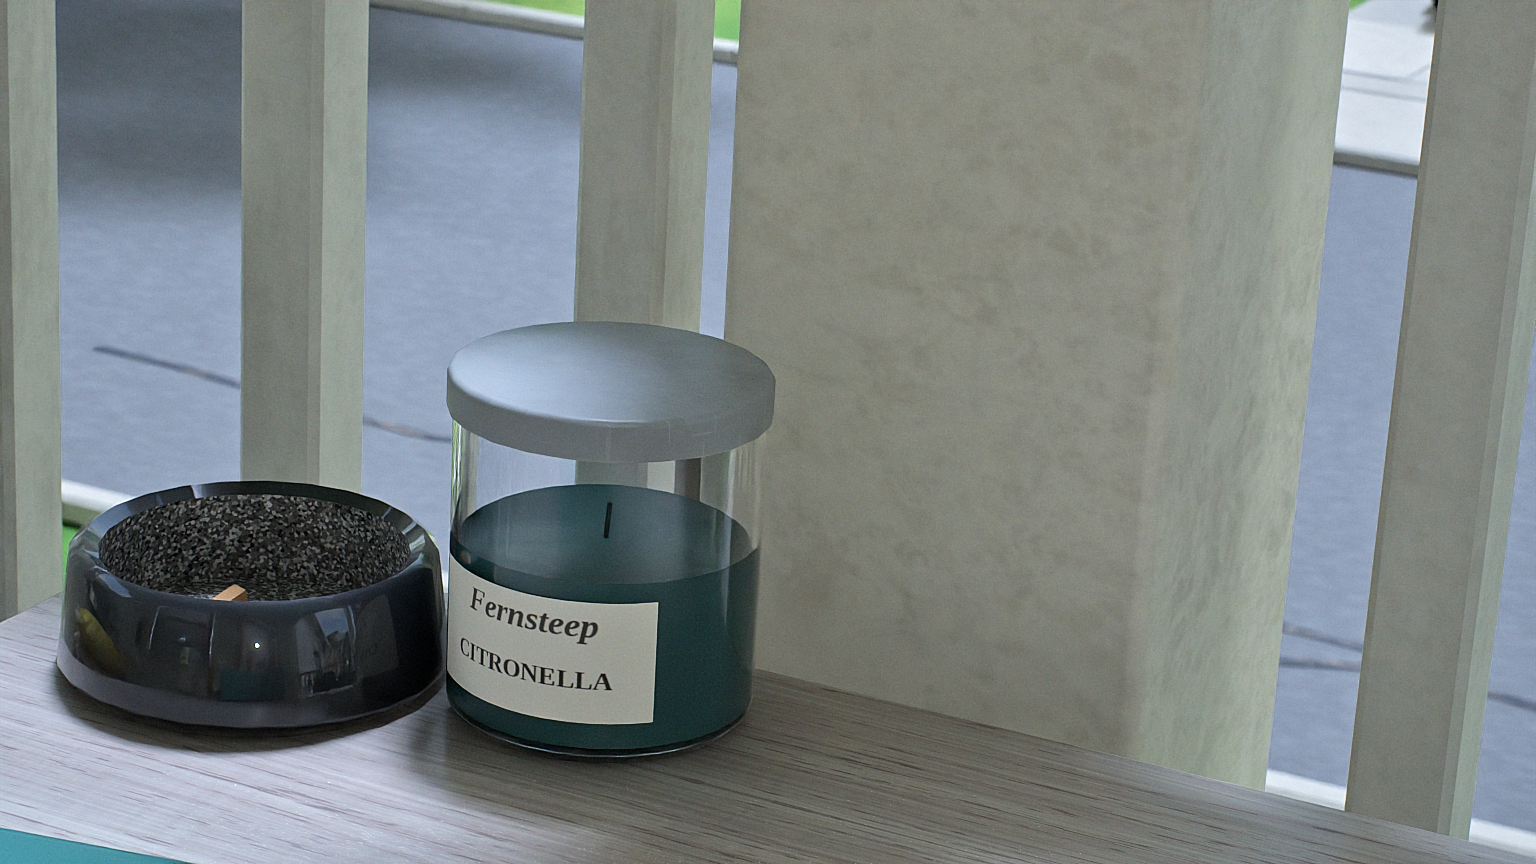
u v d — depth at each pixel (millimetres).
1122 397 980
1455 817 1038
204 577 1026
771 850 894
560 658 926
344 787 916
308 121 1144
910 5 977
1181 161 955
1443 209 981
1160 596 1003
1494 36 961
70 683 961
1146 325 971
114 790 907
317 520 1021
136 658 939
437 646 975
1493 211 974
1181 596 1021
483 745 946
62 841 733
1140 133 957
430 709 967
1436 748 1026
